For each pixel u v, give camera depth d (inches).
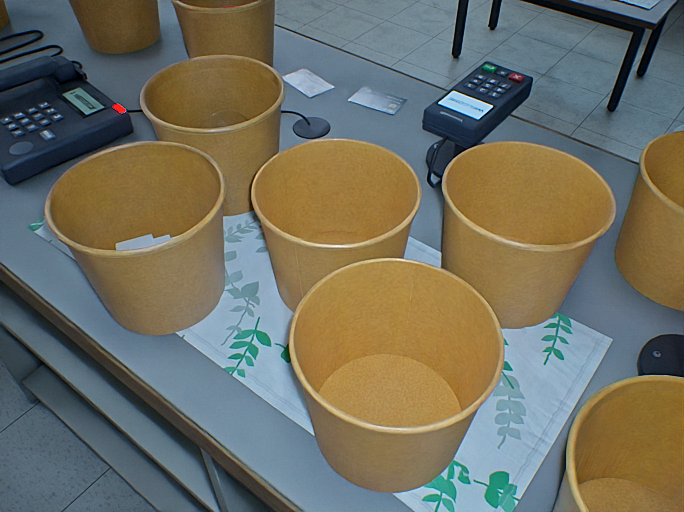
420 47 122.06
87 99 37.85
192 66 32.69
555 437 23.95
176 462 40.59
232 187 31.20
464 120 31.73
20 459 61.43
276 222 28.80
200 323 27.77
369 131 38.47
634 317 28.21
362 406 24.37
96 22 43.31
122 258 22.94
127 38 44.51
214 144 28.84
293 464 23.17
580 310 28.48
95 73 43.25
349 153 28.45
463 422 19.35
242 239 31.60
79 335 27.52
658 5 96.70
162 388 25.44
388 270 23.04
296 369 19.37
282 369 26.09
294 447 23.65
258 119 28.71
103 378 45.08
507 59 118.87
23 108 37.21
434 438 19.03
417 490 22.44
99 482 59.83
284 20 130.07
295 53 45.44
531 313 26.72
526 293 25.54
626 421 20.26
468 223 24.11
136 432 42.08
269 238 25.26
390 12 133.06
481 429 24.17
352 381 25.17
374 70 43.76
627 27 96.90
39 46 45.97
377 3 136.19
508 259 24.22
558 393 25.32
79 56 44.94
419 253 30.96
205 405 24.90
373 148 27.84
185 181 28.32
